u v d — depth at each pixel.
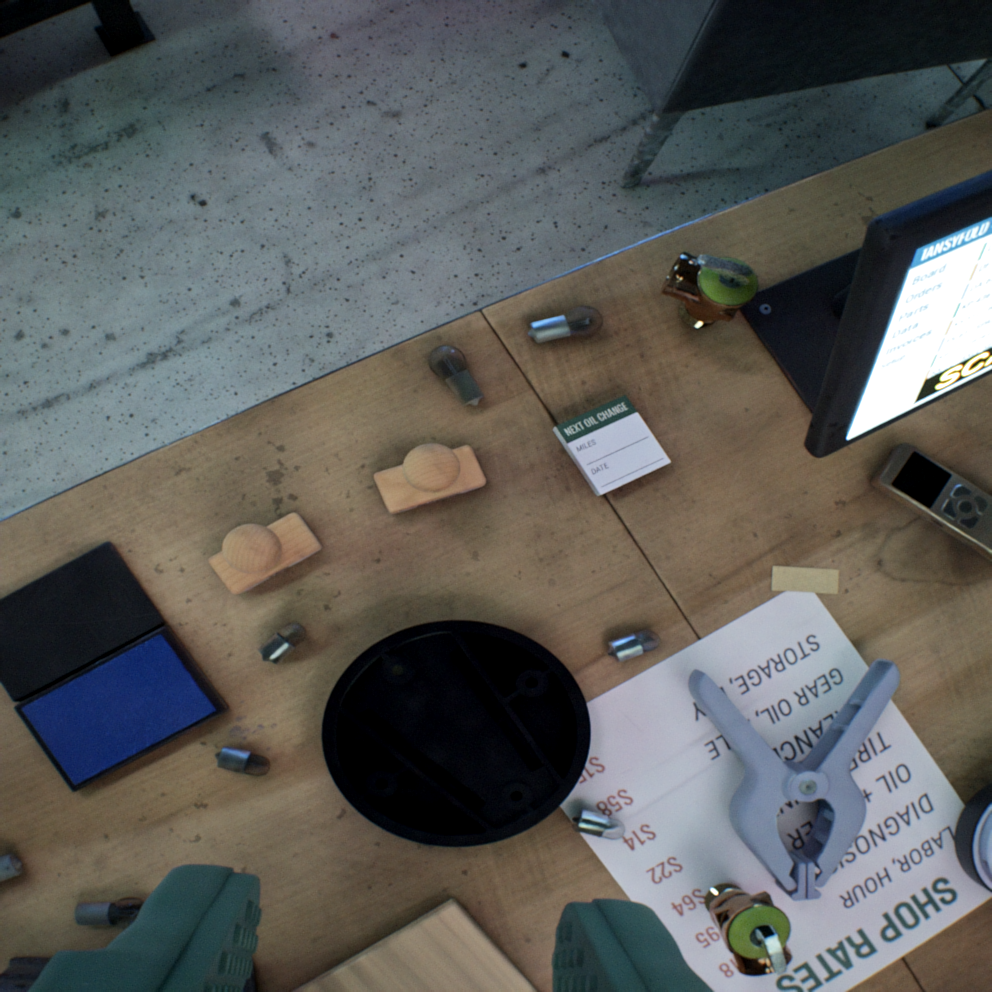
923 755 0.596
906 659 0.606
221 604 0.586
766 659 0.600
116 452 1.542
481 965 0.545
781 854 0.551
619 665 0.594
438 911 0.551
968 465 0.632
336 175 1.648
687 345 0.633
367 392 0.614
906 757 0.595
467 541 0.602
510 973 0.545
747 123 1.719
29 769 0.560
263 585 0.589
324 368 1.587
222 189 1.631
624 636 0.598
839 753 0.560
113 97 1.651
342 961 0.553
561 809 0.577
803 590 0.609
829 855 0.553
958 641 0.611
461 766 0.555
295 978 0.549
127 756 0.553
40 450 1.534
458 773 0.555
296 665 0.582
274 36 1.691
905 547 0.619
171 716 0.559
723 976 0.564
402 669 0.586
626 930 0.105
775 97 1.734
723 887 0.566
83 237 1.601
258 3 1.702
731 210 0.653
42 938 0.542
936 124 1.744
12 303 1.573
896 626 0.610
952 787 0.594
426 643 0.566
